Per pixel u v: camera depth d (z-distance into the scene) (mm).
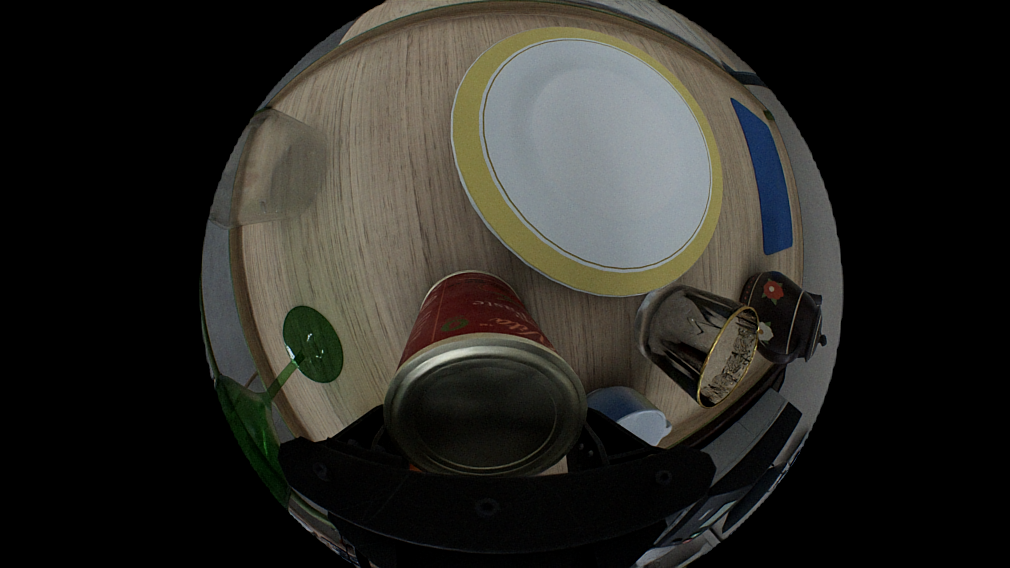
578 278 160
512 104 132
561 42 120
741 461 201
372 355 186
